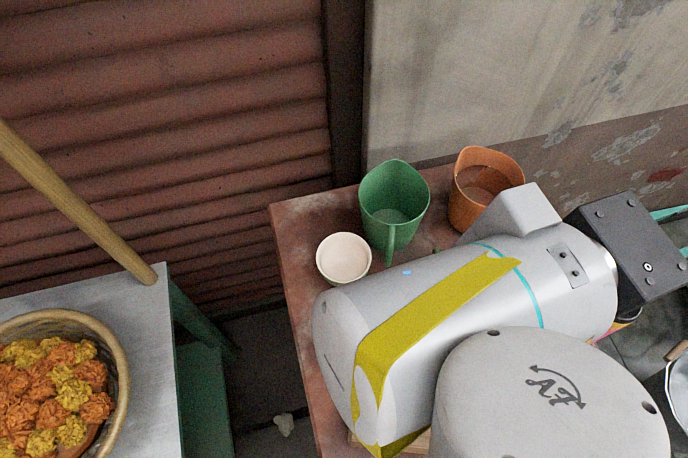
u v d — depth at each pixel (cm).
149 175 81.4
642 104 91.4
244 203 96.4
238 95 70.5
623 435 18.5
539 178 108.3
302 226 84.2
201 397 120.4
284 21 61.0
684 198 148.2
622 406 19.7
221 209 95.9
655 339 145.4
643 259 33.6
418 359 24.2
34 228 85.5
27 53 55.5
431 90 71.8
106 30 55.9
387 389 23.4
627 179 122.4
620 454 17.9
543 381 20.8
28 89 60.6
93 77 61.5
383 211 85.1
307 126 80.1
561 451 18.0
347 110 75.8
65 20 54.5
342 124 78.5
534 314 27.3
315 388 70.6
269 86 70.8
